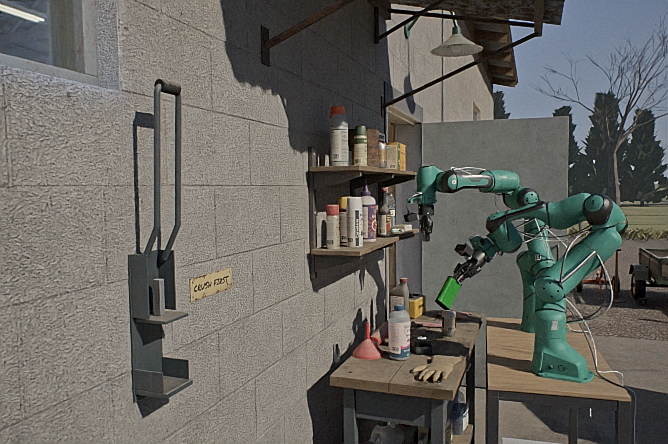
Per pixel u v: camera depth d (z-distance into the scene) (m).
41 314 0.957
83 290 1.049
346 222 2.149
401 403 1.972
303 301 2.054
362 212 2.291
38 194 0.949
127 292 1.160
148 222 1.221
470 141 4.003
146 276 1.145
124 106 1.146
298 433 2.023
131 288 1.161
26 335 0.929
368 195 2.305
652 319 6.087
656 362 4.649
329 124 2.296
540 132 3.860
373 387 1.956
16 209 0.908
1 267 0.884
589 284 8.377
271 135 1.789
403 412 1.972
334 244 2.067
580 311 6.447
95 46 1.145
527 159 3.897
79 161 1.034
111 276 1.115
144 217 1.208
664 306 6.721
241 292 1.615
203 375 1.432
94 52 1.143
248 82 1.641
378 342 2.339
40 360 0.956
